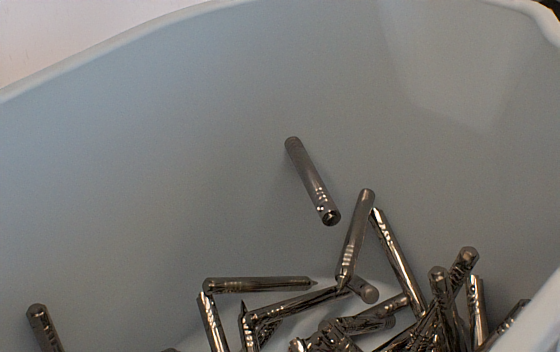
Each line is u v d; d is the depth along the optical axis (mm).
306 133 498
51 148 393
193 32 432
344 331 435
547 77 369
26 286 413
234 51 452
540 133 385
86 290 449
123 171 437
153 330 510
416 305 494
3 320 410
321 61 464
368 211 499
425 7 433
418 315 493
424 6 433
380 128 484
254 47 454
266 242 549
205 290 481
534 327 211
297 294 575
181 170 473
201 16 430
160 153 454
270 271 568
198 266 522
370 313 526
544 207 395
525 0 395
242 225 531
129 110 423
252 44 453
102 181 427
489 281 478
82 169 413
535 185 401
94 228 436
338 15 444
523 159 406
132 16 599
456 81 437
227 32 443
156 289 497
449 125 452
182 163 471
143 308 494
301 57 463
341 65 464
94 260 445
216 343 472
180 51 433
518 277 440
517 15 395
